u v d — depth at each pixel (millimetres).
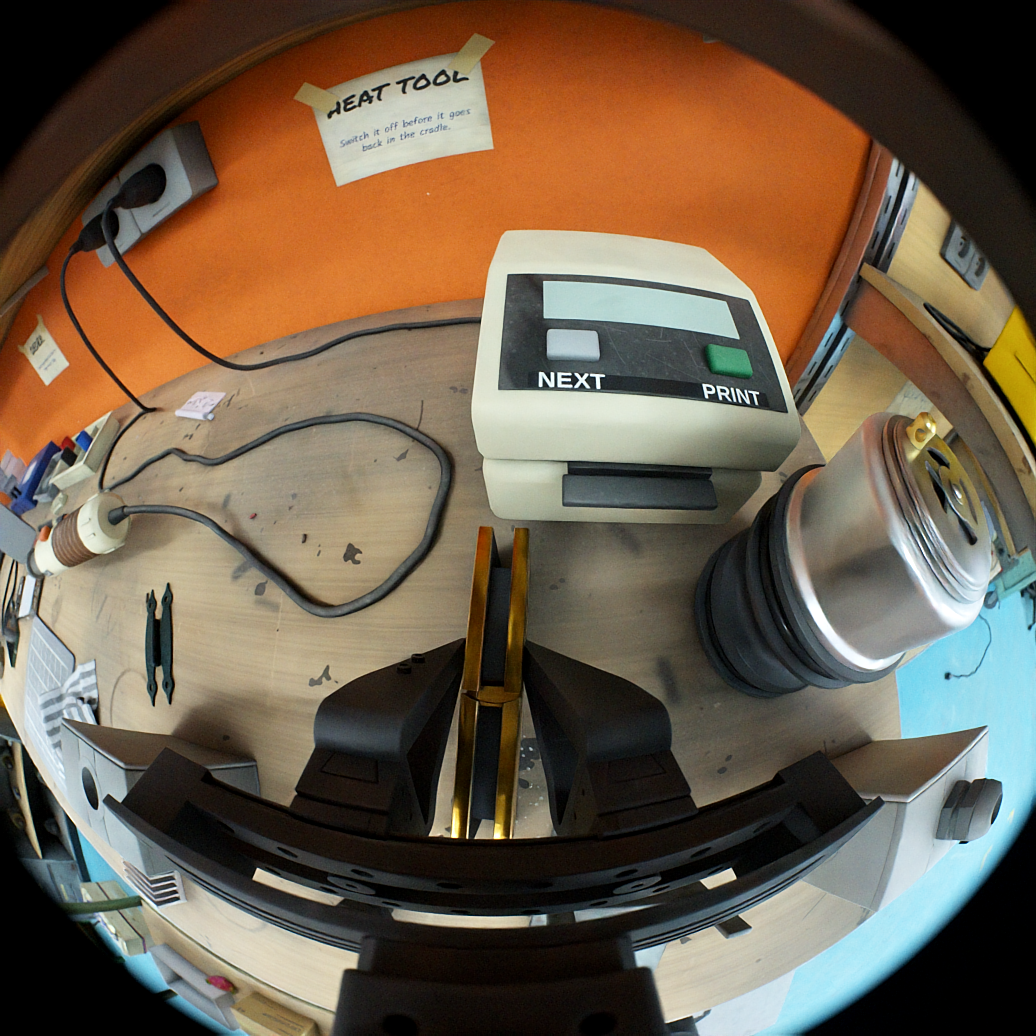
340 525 187
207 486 211
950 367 119
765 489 183
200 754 96
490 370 115
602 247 143
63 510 223
